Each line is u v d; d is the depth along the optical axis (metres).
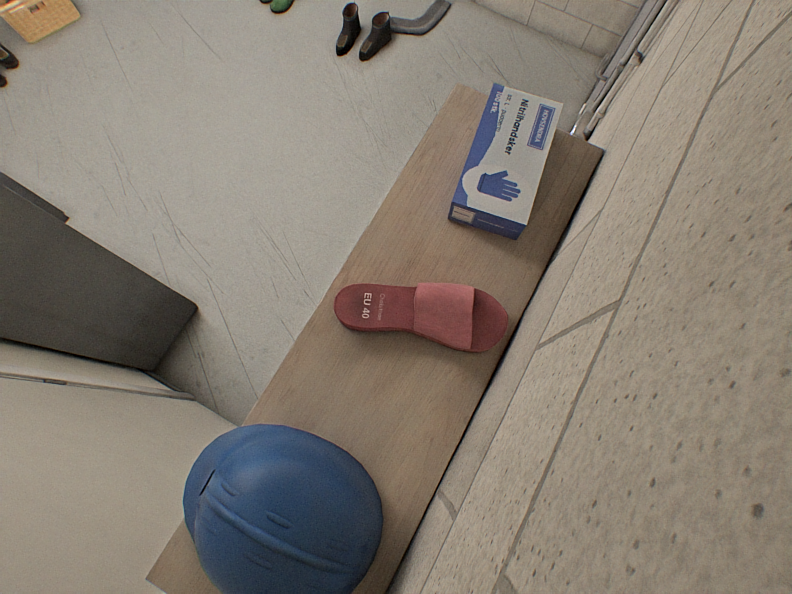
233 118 2.922
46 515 0.756
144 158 2.834
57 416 1.184
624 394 0.244
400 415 0.698
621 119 0.841
